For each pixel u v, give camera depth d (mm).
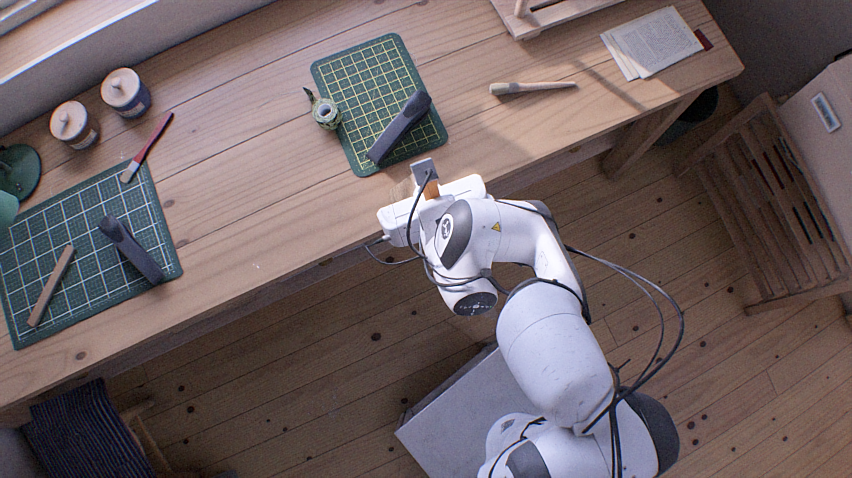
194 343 2155
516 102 1405
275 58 1413
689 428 2136
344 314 2193
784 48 2000
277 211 1338
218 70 1404
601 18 1460
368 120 1383
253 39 1423
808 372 2185
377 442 2104
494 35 1440
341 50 1421
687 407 2151
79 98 1384
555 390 692
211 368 2139
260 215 1335
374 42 1424
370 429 2113
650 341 2199
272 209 1338
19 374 1245
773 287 2089
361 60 1413
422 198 1151
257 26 1431
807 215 1771
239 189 1346
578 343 717
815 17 1779
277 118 1382
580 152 2128
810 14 1794
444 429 1376
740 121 1796
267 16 1437
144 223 1321
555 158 2121
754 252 2114
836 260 1744
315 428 2108
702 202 2314
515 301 789
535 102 1406
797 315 2231
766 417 2147
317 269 2021
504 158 1376
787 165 1807
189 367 2137
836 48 1751
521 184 2098
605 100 1413
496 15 1451
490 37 1439
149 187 1339
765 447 2123
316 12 1441
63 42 1220
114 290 1289
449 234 950
